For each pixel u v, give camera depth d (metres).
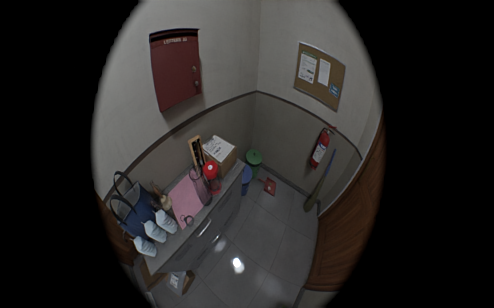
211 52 0.465
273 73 0.929
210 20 0.334
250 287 0.505
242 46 0.657
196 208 0.430
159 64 0.207
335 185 0.749
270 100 1.115
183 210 0.408
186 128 0.529
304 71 0.665
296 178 1.281
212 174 0.405
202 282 0.498
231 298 0.406
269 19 0.599
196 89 0.419
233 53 0.616
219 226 0.690
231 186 0.612
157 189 0.332
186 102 0.469
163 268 0.186
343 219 0.384
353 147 0.454
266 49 0.832
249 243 0.884
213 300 0.360
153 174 0.380
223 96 0.720
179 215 0.383
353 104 0.342
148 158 0.335
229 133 0.973
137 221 0.168
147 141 0.313
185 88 0.363
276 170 1.517
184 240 0.303
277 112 1.119
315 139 0.872
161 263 0.173
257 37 0.761
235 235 0.953
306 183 1.169
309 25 0.368
